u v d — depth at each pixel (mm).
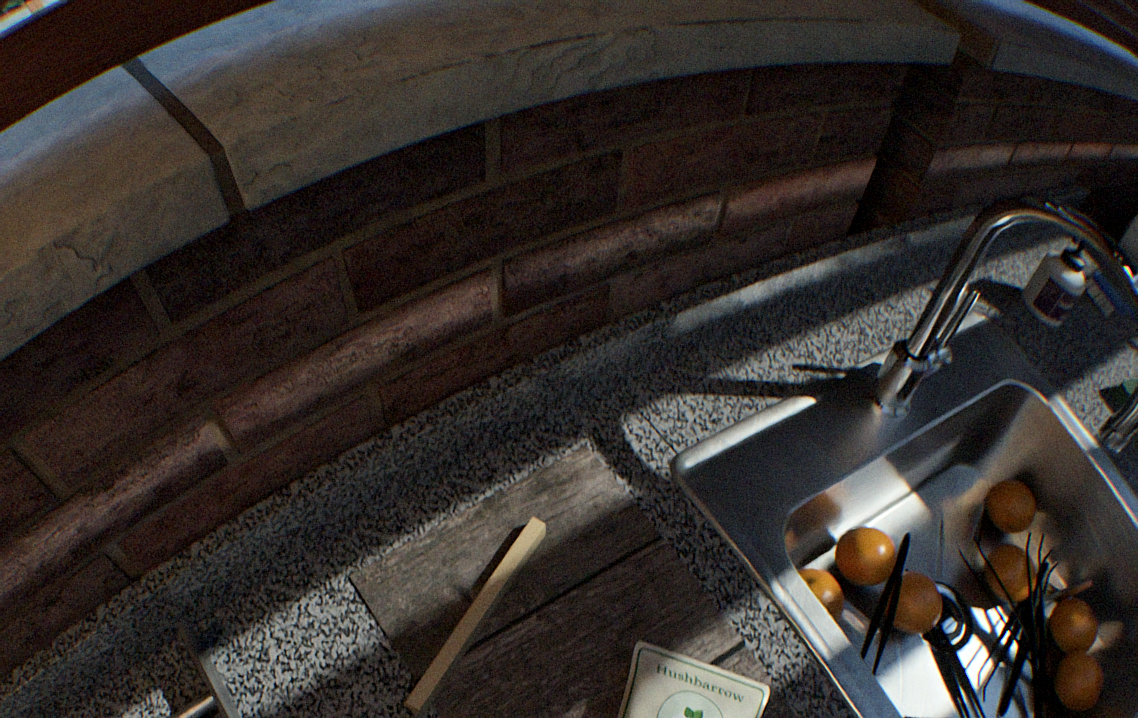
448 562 666
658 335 662
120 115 304
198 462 521
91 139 298
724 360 724
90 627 577
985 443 836
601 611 652
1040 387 723
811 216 630
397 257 455
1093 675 736
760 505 676
